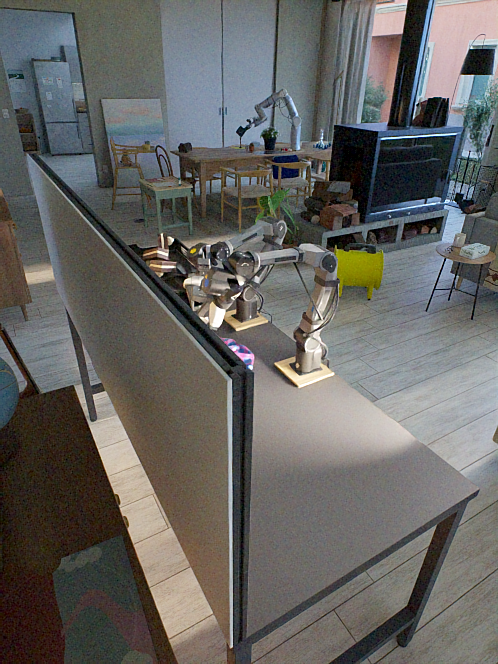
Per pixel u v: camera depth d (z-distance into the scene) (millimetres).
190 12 6913
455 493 1097
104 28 6391
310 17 7832
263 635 864
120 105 6909
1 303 3240
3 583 903
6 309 3589
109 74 6683
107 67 6629
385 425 1306
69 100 9569
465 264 3831
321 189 4595
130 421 1139
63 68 9258
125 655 796
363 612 1610
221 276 1194
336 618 1590
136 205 6441
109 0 6272
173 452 798
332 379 1499
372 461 1183
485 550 1830
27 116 9856
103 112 6823
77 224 1099
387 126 4547
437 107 4758
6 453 1193
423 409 2600
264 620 834
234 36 7401
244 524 632
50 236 1736
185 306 637
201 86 7499
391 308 3724
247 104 8044
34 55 9446
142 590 901
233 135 8177
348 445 1233
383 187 4498
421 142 4481
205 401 567
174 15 6822
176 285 1918
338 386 1466
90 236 985
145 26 6636
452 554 1812
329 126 8999
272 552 953
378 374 2897
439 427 2469
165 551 1802
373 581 1711
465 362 3037
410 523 1021
